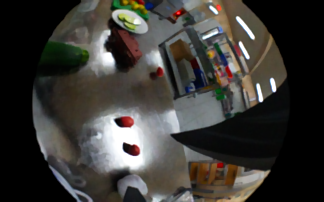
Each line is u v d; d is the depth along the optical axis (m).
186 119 1.879
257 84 3.479
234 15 1.817
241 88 5.258
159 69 0.251
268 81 1.864
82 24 0.116
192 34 1.324
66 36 0.088
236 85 5.506
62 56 0.074
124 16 0.209
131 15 0.237
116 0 0.190
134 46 0.189
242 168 1.324
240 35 2.887
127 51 0.174
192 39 1.309
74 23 0.094
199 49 1.303
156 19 2.215
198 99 2.603
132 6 0.253
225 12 2.376
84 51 0.114
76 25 0.102
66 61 0.087
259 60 1.873
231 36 4.540
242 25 1.849
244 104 5.188
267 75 1.812
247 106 4.571
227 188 1.065
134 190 0.055
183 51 1.616
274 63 0.928
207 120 2.815
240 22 1.817
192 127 1.992
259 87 3.279
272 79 1.440
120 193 0.094
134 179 0.120
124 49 0.184
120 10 0.195
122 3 0.200
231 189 0.952
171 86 1.769
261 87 2.936
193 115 2.145
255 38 1.482
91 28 0.139
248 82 4.804
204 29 3.642
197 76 2.103
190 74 1.662
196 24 3.735
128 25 0.214
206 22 3.444
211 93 4.043
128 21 0.213
